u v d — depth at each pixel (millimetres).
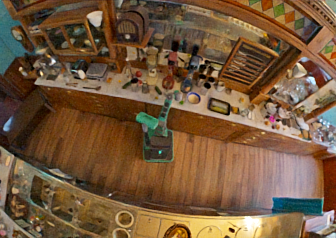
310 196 2166
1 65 1406
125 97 1664
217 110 1699
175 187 2165
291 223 1237
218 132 2170
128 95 1669
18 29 1037
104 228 1342
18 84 2018
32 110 1945
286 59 1111
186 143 2465
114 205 1279
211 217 1304
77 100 2031
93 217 1395
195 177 2252
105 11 984
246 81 1612
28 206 1085
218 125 1935
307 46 748
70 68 1668
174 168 2283
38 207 1118
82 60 1627
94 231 1178
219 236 1213
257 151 2523
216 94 1798
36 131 2235
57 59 1576
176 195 2116
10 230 692
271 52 1104
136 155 2307
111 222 1218
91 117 2482
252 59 1277
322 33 553
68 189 1286
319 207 918
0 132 1863
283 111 1617
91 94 1772
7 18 842
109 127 2444
